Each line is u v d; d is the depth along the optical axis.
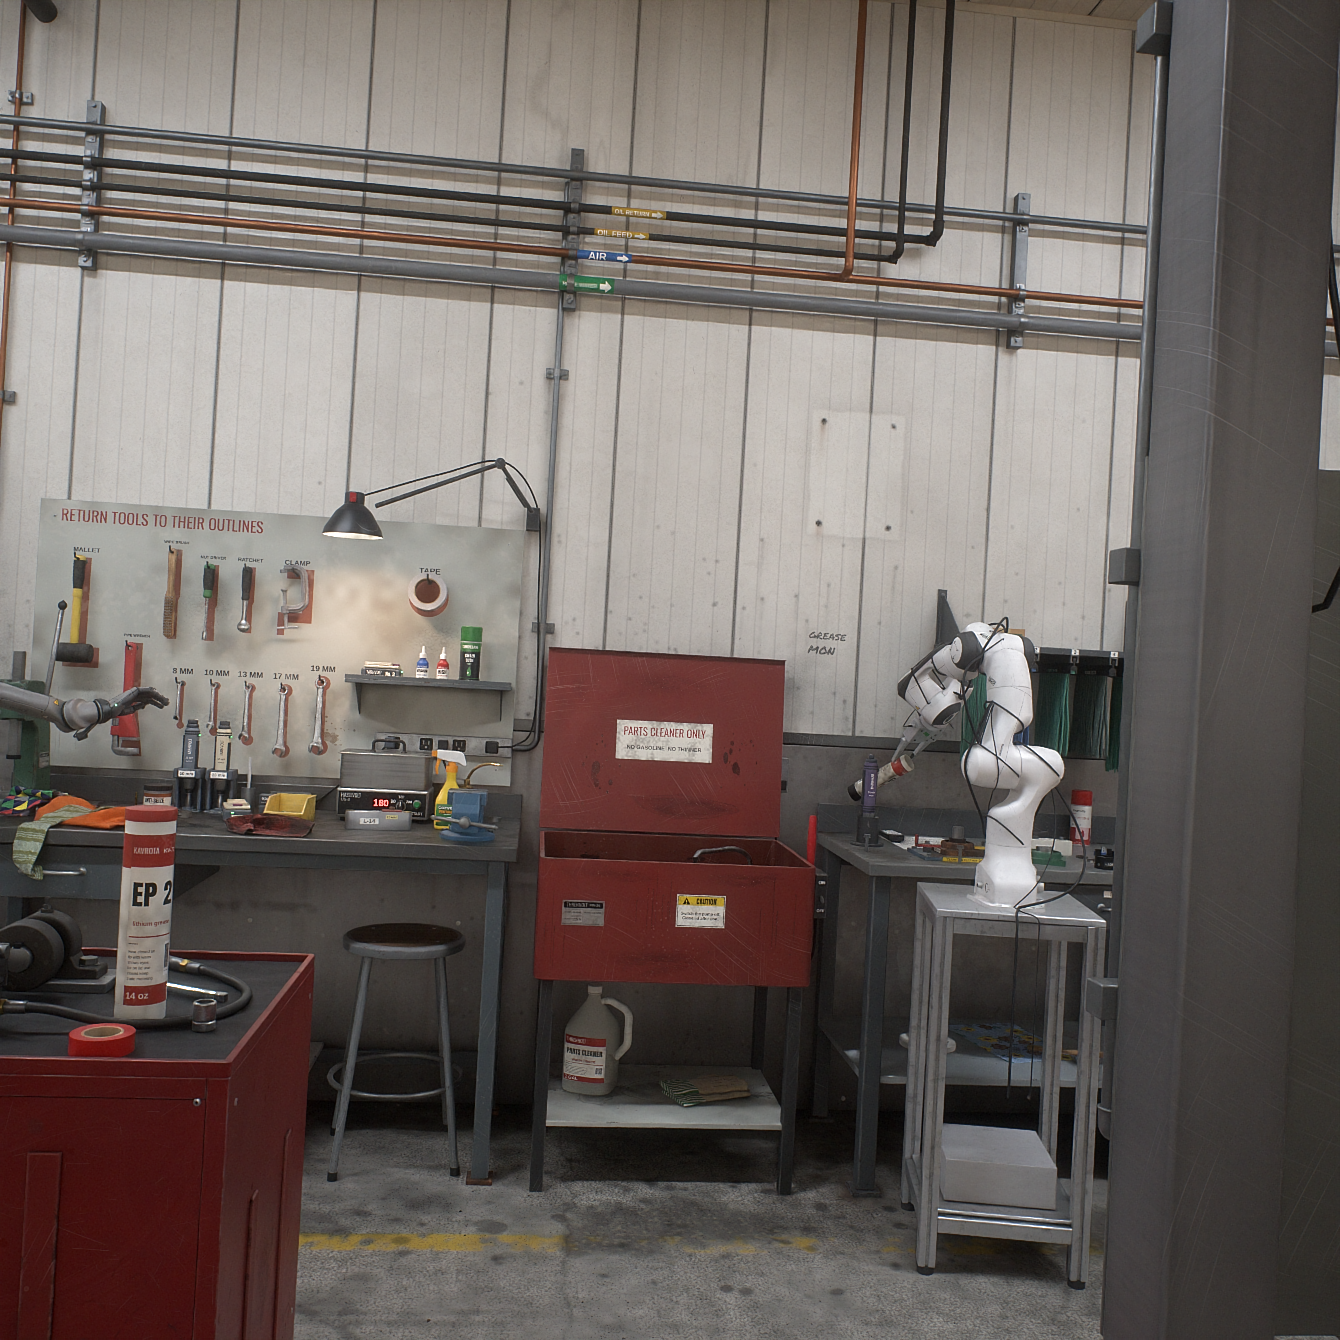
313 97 3.780
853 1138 3.714
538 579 3.827
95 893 3.129
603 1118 3.262
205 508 3.744
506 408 3.840
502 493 3.838
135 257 3.724
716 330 3.910
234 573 3.720
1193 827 1.010
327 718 3.748
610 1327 2.570
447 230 3.822
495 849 3.209
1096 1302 2.790
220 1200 1.209
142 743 3.691
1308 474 1.021
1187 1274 1.008
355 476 3.791
